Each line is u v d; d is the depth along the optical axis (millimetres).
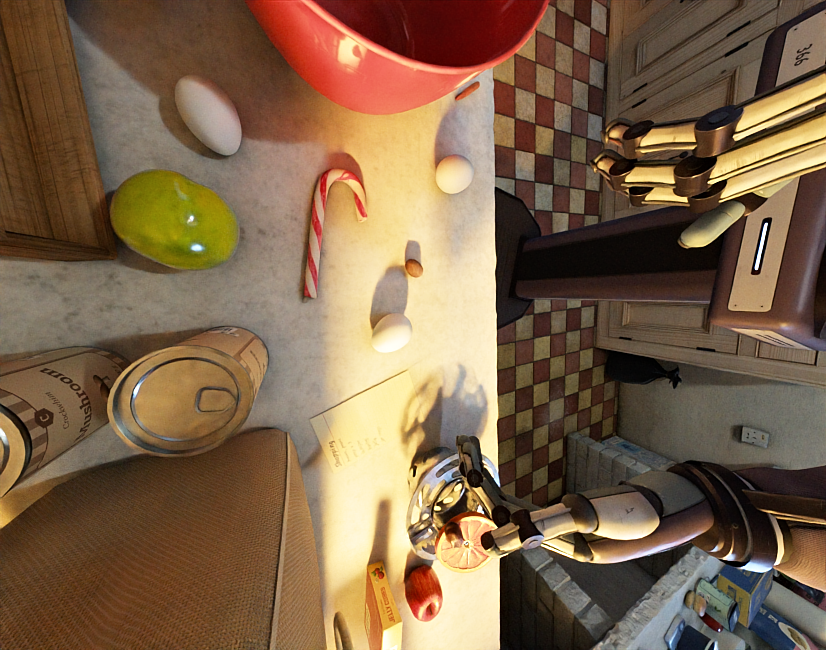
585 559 176
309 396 301
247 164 253
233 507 178
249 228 260
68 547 157
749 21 1103
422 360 358
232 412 177
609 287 761
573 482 1777
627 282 720
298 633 147
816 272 319
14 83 185
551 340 1627
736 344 1233
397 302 334
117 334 227
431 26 289
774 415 1348
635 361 1740
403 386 349
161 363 159
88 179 198
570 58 1453
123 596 132
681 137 132
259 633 119
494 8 243
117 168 217
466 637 452
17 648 116
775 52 357
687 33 1276
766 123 113
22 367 162
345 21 271
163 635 111
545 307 1573
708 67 1220
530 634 1031
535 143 1411
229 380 175
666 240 656
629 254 726
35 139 190
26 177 187
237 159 250
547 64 1388
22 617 126
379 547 360
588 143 1585
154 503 186
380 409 338
